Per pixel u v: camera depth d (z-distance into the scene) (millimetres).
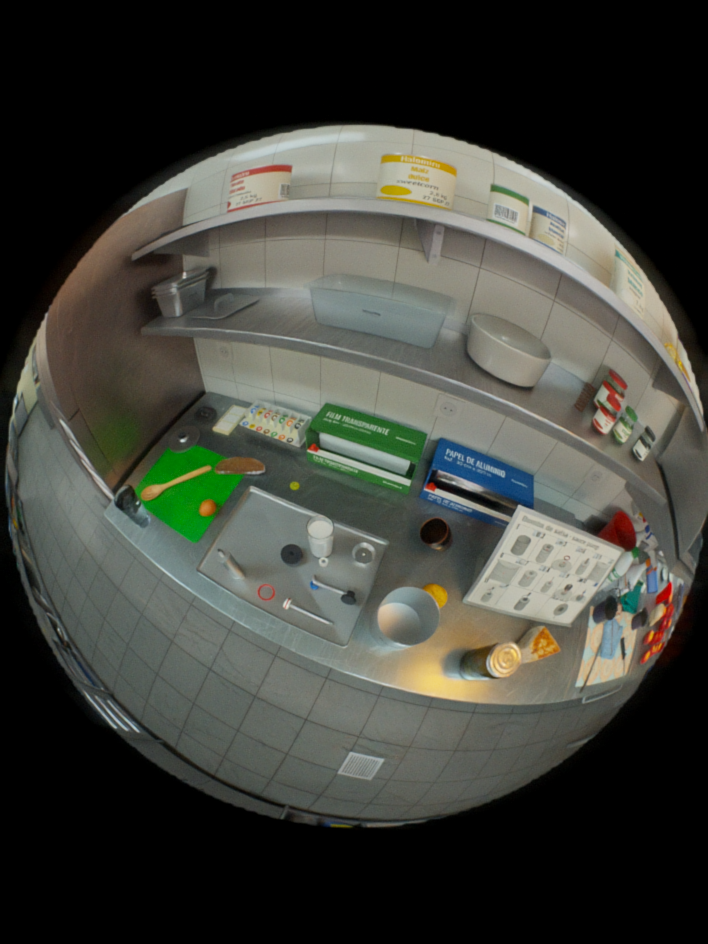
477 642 652
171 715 899
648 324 292
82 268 203
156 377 880
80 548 1423
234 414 1094
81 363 485
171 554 730
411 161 218
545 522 589
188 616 1374
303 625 664
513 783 508
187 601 1431
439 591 712
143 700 887
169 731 794
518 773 619
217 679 1168
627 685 782
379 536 842
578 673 532
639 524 759
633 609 625
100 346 541
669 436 452
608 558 552
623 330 386
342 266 622
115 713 509
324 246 584
